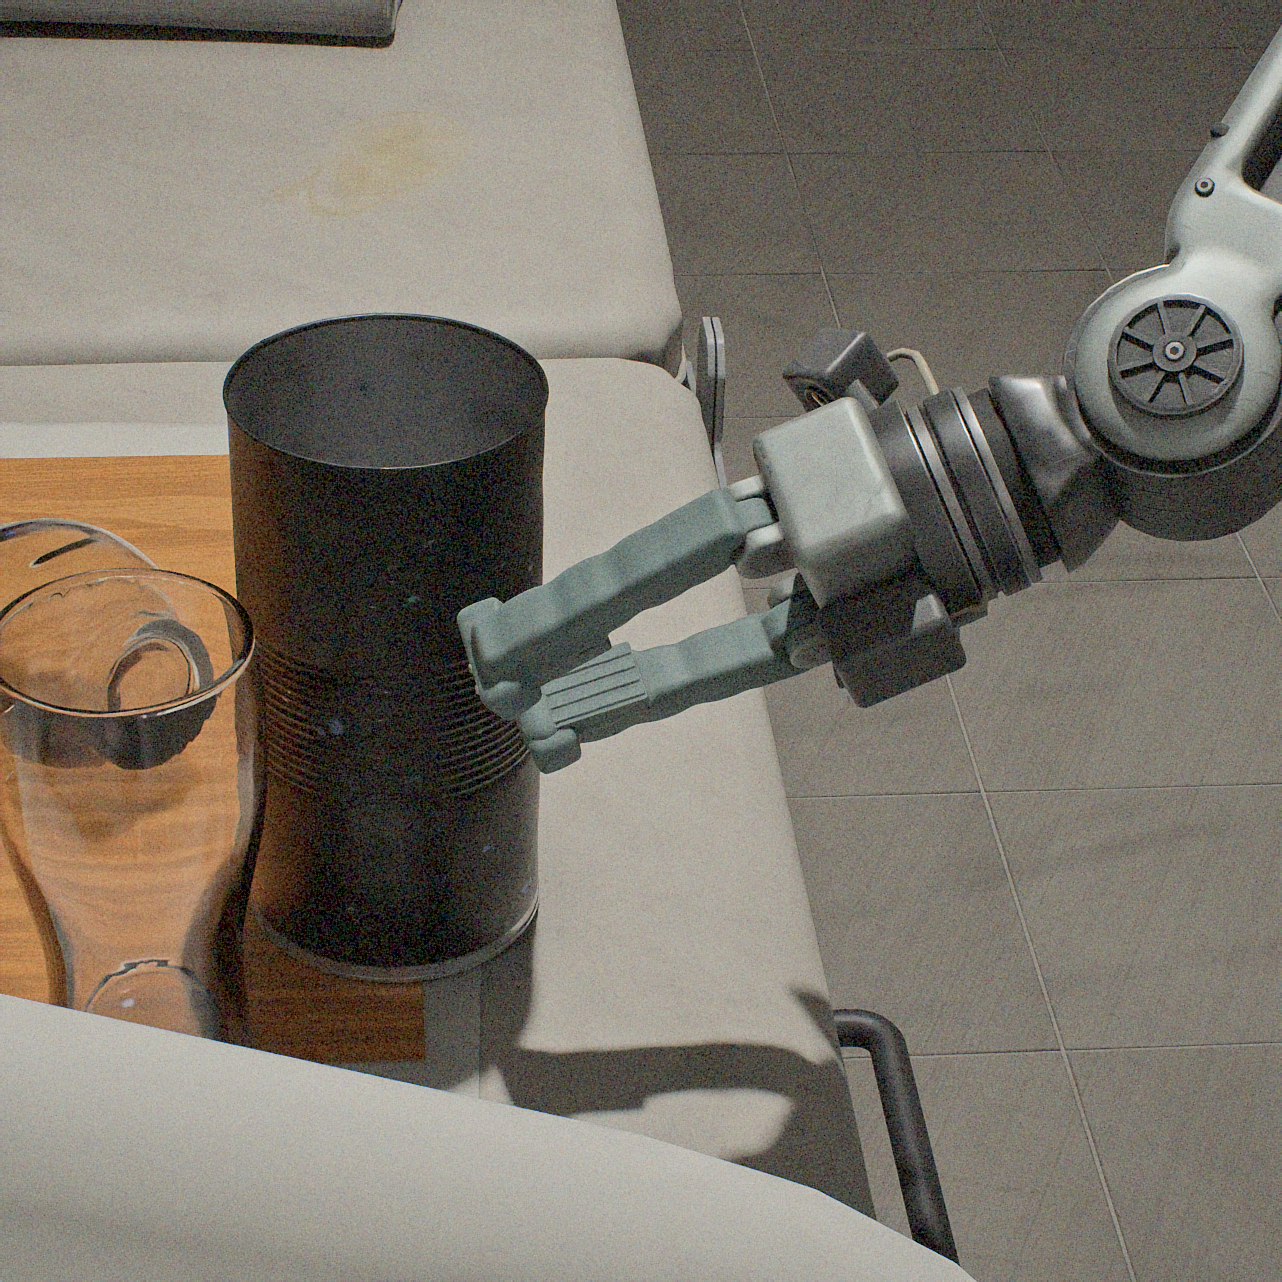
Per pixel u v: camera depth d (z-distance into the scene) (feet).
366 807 3.077
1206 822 7.348
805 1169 3.006
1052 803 7.395
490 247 4.773
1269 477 2.783
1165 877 7.154
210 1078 0.719
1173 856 7.226
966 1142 6.351
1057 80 11.343
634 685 2.936
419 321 3.118
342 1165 0.714
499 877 3.197
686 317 9.578
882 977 6.805
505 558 2.976
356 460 3.206
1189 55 11.600
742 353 9.378
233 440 2.945
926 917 6.996
